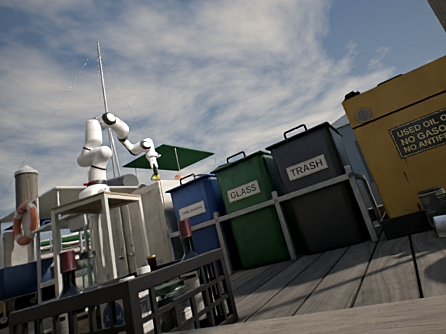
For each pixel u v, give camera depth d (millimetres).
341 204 1432
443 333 164
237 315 735
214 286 773
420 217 1182
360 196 1342
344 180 1400
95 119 2043
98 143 1947
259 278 1247
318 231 1473
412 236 1143
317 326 227
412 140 1277
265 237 1614
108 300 504
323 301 676
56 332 550
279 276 1153
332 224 1443
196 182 1895
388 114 1351
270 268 1439
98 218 1975
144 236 1878
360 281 756
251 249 1649
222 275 751
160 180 2112
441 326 172
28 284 2829
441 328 170
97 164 1844
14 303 3137
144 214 2130
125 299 488
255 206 1610
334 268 994
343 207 1425
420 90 1288
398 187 1281
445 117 1226
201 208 1850
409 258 829
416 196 1242
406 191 1263
